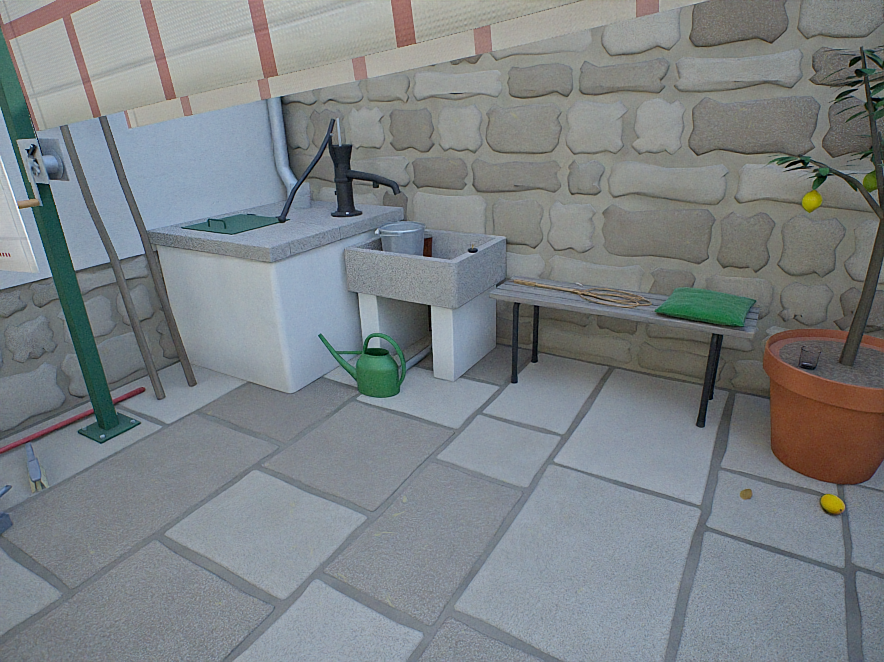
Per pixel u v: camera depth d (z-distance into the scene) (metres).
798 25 2.033
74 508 1.965
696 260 2.486
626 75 2.370
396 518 1.865
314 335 2.751
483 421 2.408
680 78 2.281
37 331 2.459
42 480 2.067
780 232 2.290
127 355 2.836
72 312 2.210
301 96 3.288
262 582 1.633
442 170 2.981
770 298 2.384
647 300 2.401
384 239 2.822
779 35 2.071
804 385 1.841
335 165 2.884
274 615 1.530
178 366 3.022
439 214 3.082
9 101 1.917
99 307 2.673
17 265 0.365
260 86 0.205
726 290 2.461
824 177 1.748
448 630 1.464
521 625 1.471
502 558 1.688
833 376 1.859
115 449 2.300
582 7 0.142
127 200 2.524
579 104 2.510
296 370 2.684
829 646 1.388
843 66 2.005
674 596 1.541
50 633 1.495
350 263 2.776
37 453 2.292
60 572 1.693
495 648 1.412
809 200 1.802
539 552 1.705
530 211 2.806
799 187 2.193
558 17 0.146
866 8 1.922
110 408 2.410
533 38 0.151
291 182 3.391
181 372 2.952
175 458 2.226
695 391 2.590
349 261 2.775
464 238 2.986
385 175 3.178
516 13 0.116
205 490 2.034
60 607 1.572
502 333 3.138
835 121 2.071
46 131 2.357
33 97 0.216
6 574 1.693
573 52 2.460
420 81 2.869
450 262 2.475
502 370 2.854
